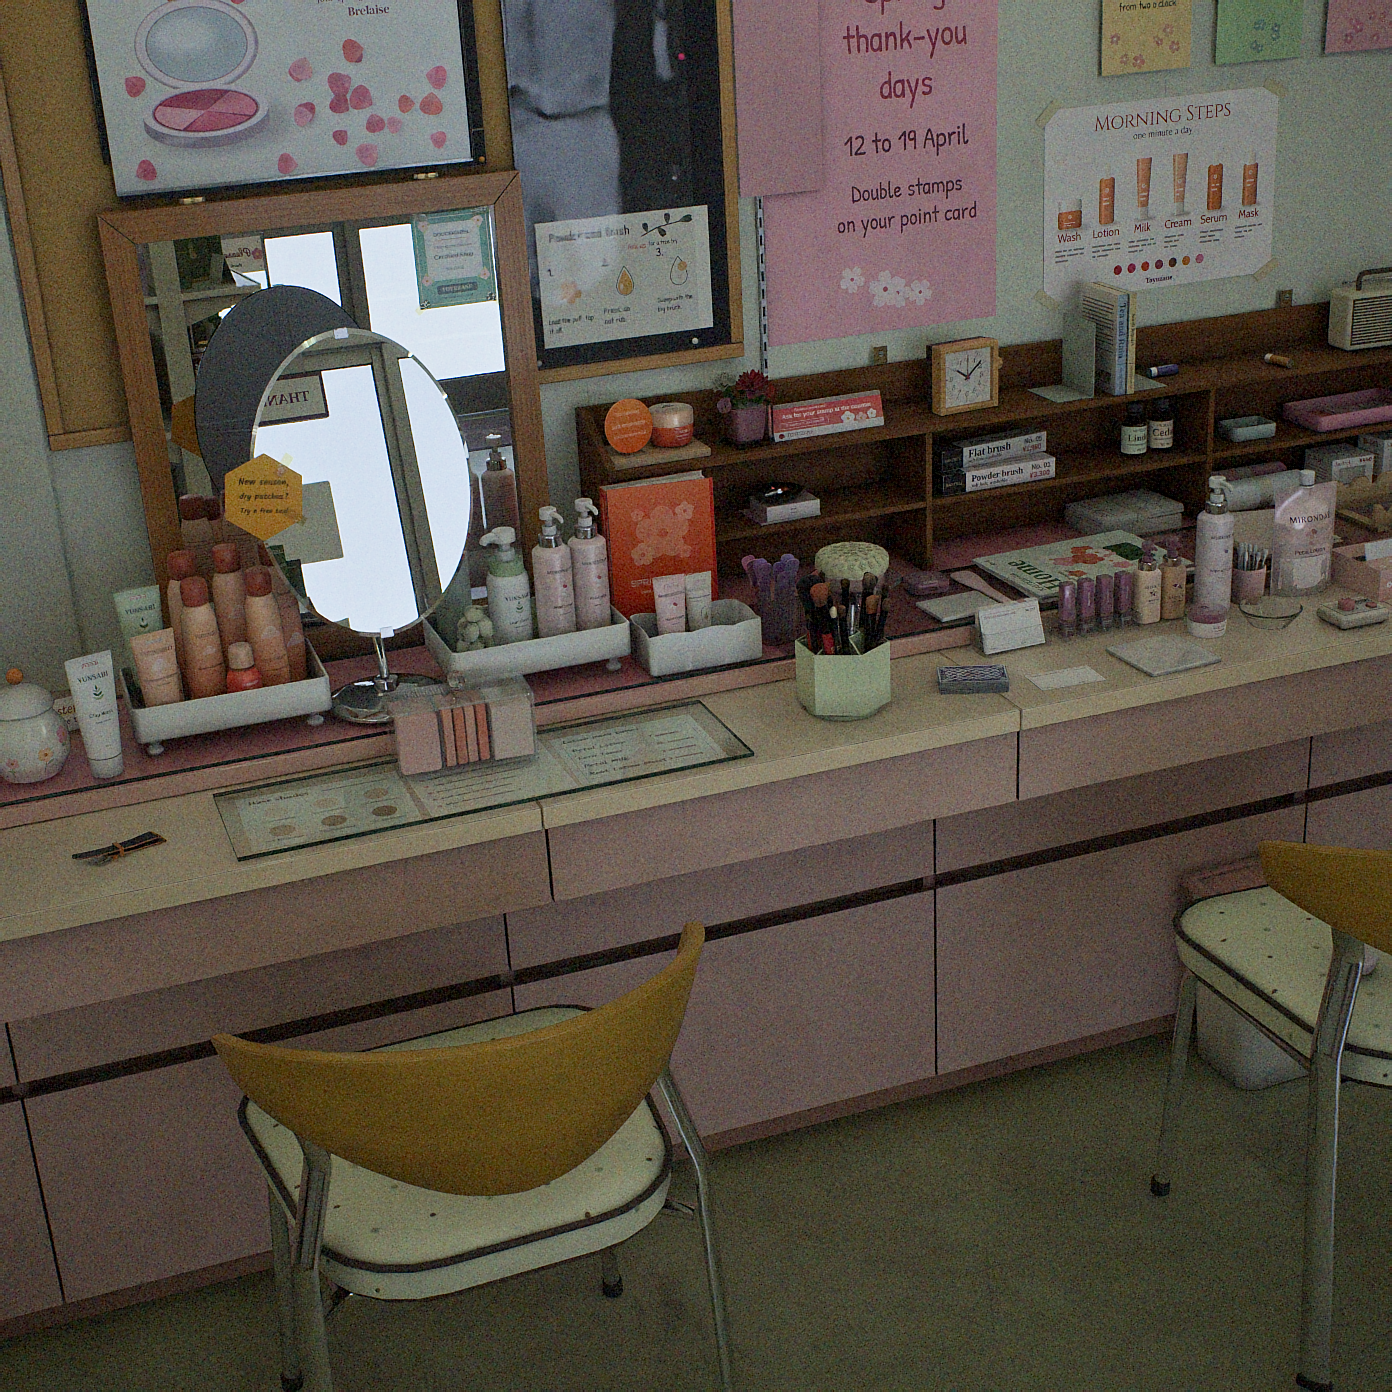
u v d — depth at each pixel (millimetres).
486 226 2669
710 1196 2197
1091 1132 2945
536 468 2786
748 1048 2878
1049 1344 2535
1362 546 2914
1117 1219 2757
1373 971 2456
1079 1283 2639
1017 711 2544
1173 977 3117
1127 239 3053
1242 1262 2661
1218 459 3227
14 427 2570
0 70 2420
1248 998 2481
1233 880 3007
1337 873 2224
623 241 2758
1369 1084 2354
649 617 2688
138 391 2560
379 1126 1943
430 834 2315
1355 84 3103
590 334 2787
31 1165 2549
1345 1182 2806
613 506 2700
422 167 2626
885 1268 2687
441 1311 2653
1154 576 2761
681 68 2707
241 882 2253
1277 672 2670
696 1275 2694
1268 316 3167
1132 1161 2875
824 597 2458
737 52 2731
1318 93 3085
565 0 2623
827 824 2532
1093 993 3071
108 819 2384
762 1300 2640
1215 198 3083
